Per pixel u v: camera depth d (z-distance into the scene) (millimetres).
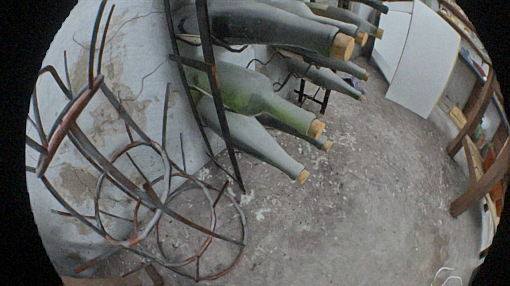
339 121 681
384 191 469
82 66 92
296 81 710
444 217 346
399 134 649
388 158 558
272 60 501
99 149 204
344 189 484
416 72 598
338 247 373
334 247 374
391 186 478
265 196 476
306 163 547
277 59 516
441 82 502
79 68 87
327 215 435
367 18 997
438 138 656
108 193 257
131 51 172
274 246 385
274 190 488
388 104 813
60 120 58
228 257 362
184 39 213
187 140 424
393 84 764
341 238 388
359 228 401
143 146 311
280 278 329
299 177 286
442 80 486
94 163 144
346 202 456
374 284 278
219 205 455
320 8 316
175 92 313
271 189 490
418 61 536
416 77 622
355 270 322
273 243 390
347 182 499
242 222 426
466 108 702
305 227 417
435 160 543
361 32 141
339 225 413
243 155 567
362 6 756
